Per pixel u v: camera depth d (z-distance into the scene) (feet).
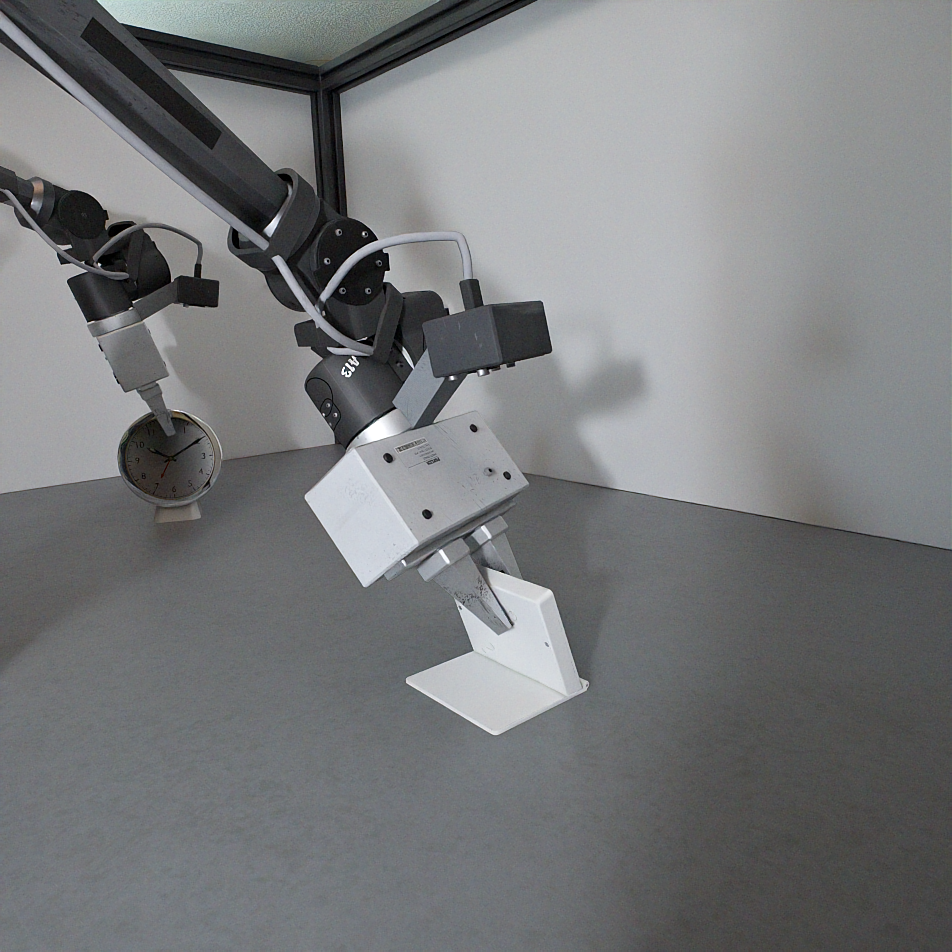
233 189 1.322
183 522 3.015
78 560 2.555
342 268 1.413
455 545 1.480
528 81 3.345
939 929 0.926
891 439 2.438
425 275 4.113
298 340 1.573
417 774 1.279
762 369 2.733
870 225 2.383
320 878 1.046
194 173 1.314
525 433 3.719
